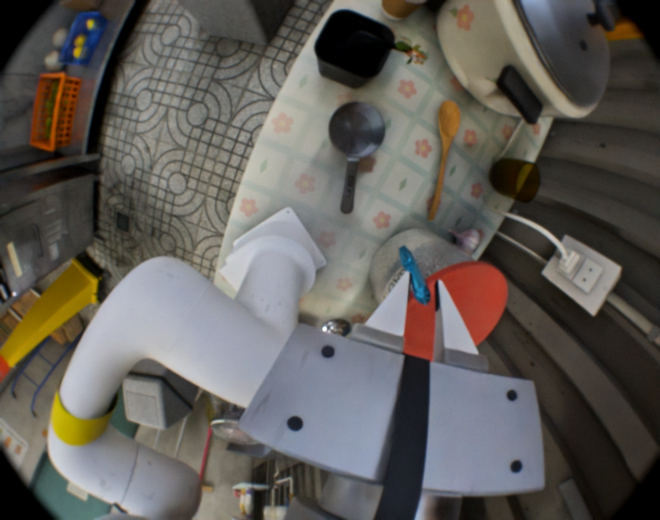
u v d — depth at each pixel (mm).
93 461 63
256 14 468
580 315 222
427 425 64
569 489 85
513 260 396
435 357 120
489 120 304
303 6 635
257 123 923
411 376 85
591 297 184
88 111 542
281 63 789
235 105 862
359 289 451
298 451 60
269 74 810
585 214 239
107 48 406
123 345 95
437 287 162
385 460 58
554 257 264
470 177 357
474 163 344
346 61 209
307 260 324
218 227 1151
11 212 275
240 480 1362
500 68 160
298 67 253
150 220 1068
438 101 289
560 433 165
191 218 1105
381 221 386
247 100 859
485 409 71
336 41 194
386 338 112
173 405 879
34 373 730
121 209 1000
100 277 1093
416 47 163
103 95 638
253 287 225
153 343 108
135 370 882
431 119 305
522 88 152
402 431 62
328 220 376
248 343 147
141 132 822
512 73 144
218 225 1146
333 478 58
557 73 110
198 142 919
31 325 497
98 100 641
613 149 171
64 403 60
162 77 704
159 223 1087
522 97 158
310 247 348
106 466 70
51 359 998
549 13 64
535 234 340
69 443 51
